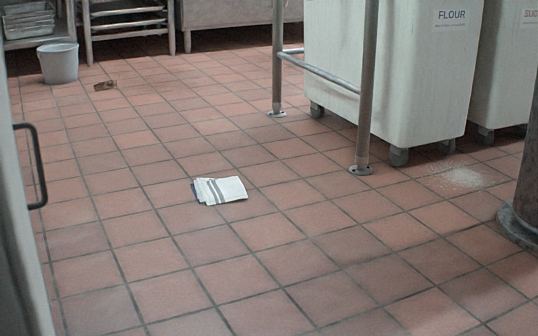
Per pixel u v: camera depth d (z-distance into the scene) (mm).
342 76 1971
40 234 1411
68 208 1546
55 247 1356
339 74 1985
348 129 2159
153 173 1772
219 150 1951
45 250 1341
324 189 1684
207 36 3823
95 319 1110
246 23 3375
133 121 2219
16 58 3314
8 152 430
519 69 1886
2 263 340
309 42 2123
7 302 351
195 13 3181
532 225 1383
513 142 2066
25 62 3203
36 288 449
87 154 1907
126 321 1110
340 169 1818
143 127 2156
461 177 1771
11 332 361
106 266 1290
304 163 1858
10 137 544
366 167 1822
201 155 1909
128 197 1618
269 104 2430
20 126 682
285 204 1595
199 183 1663
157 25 3827
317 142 2031
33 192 1632
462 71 1755
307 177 1760
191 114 2300
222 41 3663
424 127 1768
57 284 1214
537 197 1353
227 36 3822
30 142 2006
